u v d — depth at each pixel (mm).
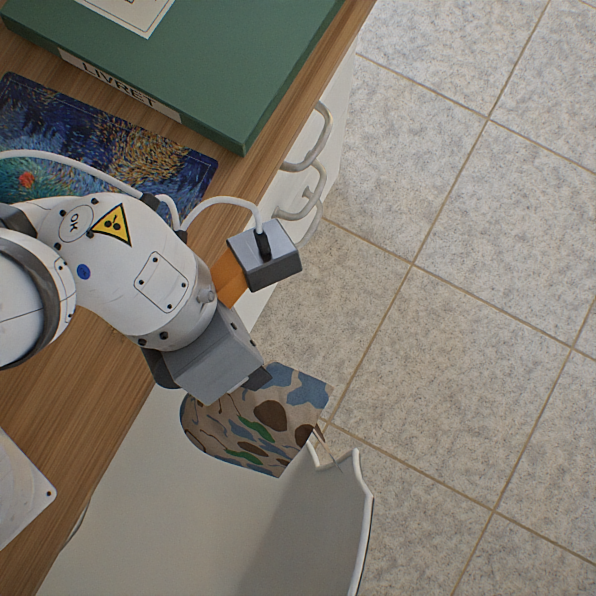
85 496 974
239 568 1245
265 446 901
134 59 1041
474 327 1778
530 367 1761
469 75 1892
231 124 1024
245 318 1617
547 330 1777
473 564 1683
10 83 1074
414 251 1811
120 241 614
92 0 1057
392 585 1675
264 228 714
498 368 1761
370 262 1806
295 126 1063
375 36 1911
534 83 1888
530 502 1707
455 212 1828
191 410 983
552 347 1770
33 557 960
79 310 1017
